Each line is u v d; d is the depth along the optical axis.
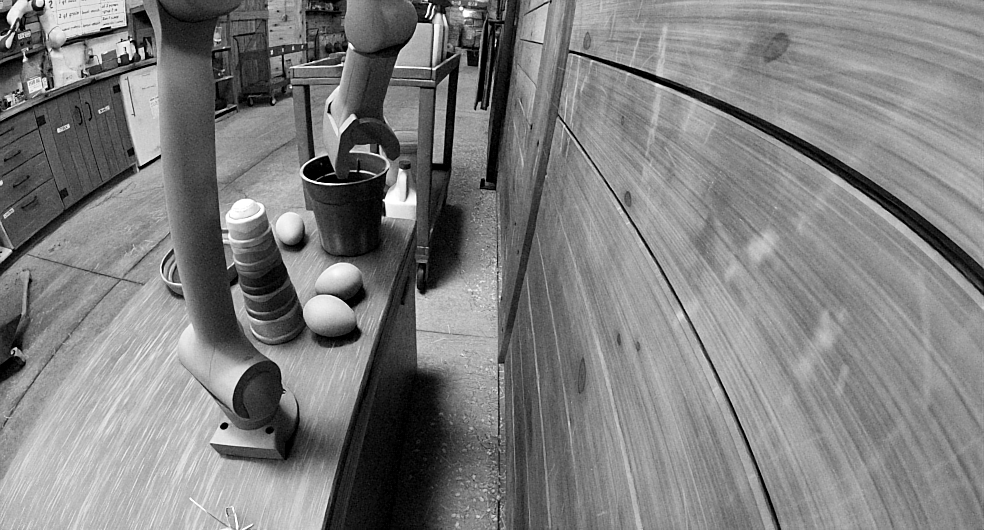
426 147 1.061
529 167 0.889
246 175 2.155
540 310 0.699
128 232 1.471
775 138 0.146
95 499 0.203
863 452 0.073
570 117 0.588
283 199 1.914
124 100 1.796
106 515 0.197
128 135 1.925
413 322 0.905
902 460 0.056
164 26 0.156
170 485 0.260
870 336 0.084
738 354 0.162
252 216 0.373
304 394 0.403
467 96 4.876
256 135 2.887
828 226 0.110
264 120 3.323
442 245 1.691
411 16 0.367
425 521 0.718
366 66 0.384
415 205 1.257
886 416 0.068
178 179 0.201
